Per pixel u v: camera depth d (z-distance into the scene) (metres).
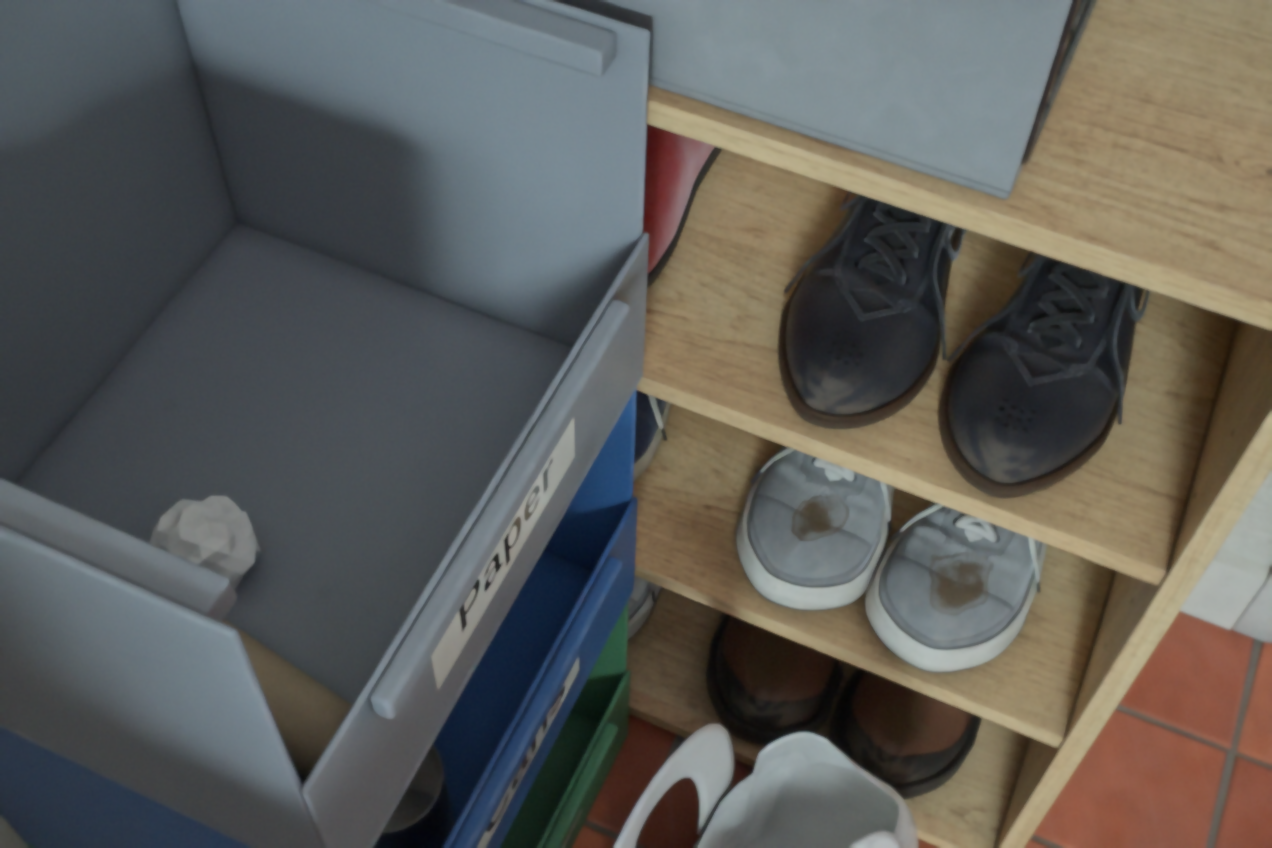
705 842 1.155
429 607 0.691
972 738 1.301
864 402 0.917
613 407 0.893
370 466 0.885
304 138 0.894
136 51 0.833
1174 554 0.883
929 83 0.691
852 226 0.957
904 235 0.945
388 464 0.886
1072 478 0.919
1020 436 0.887
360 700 0.663
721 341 0.977
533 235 0.871
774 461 1.163
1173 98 0.771
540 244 0.874
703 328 0.983
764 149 0.753
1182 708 1.402
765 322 0.987
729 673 1.302
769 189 1.058
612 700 1.253
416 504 0.870
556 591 1.146
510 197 0.853
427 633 0.683
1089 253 0.714
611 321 0.793
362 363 0.930
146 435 0.895
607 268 0.864
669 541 1.165
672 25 0.731
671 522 1.175
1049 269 0.931
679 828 1.324
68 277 0.848
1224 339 0.986
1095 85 0.775
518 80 0.778
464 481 0.880
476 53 0.776
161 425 0.899
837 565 1.099
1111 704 1.003
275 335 0.941
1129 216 0.721
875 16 0.676
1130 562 0.889
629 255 0.847
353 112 0.855
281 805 0.668
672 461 1.209
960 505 0.918
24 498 0.561
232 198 0.976
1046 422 0.895
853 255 0.956
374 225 0.931
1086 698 1.039
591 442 0.874
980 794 1.299
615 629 1.215
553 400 0.762
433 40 0.782
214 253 0.980
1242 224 0.720
